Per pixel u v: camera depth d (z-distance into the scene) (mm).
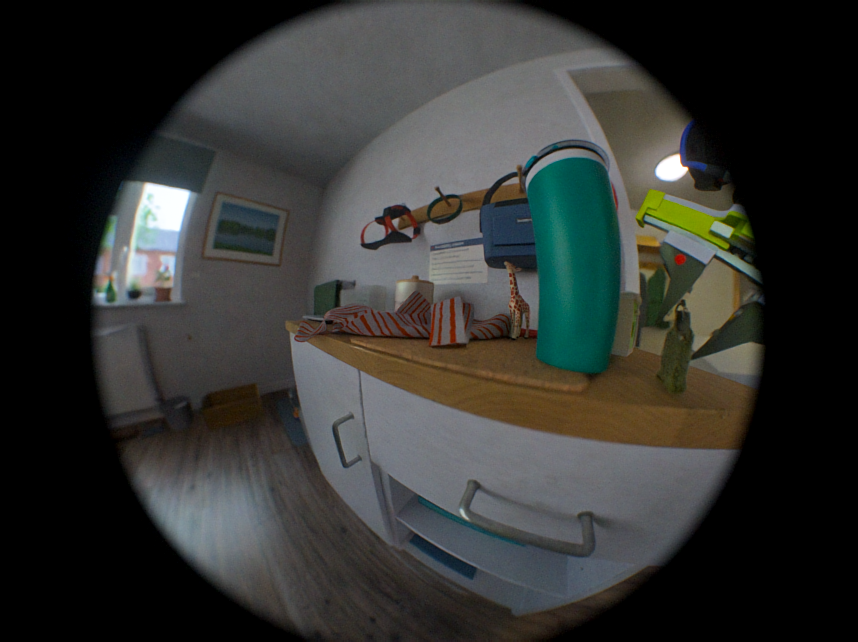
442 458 134
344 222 973
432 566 206
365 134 747
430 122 537
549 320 116
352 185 932
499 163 412
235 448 465
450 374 115
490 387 98
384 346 171
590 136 211
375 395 181
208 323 674
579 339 93
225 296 777
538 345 134
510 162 391
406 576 195
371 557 242
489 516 105
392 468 182
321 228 1227
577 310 93
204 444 367
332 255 1069
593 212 73
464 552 162
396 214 565
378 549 274
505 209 312
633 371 89
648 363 102
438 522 236
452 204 516
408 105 544
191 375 542
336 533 298
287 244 1168
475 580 157
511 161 388
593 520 51
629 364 109
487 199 384
